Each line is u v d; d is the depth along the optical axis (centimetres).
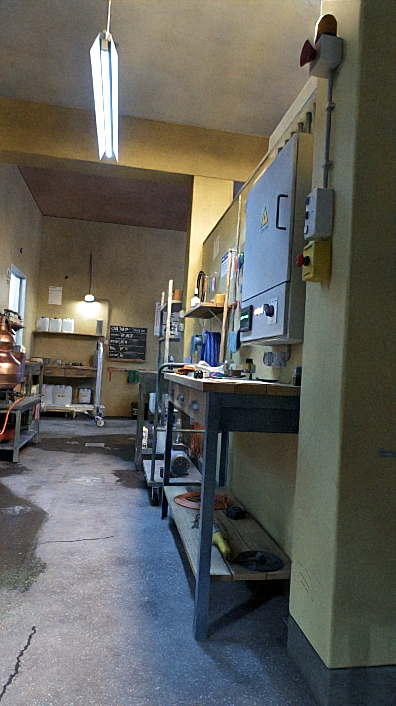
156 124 427.9
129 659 141.0
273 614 172.1
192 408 174.2
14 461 389.4
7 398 401.4
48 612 164.4
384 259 125.9
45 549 218.3
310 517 137.4
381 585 124.4
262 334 183.2
